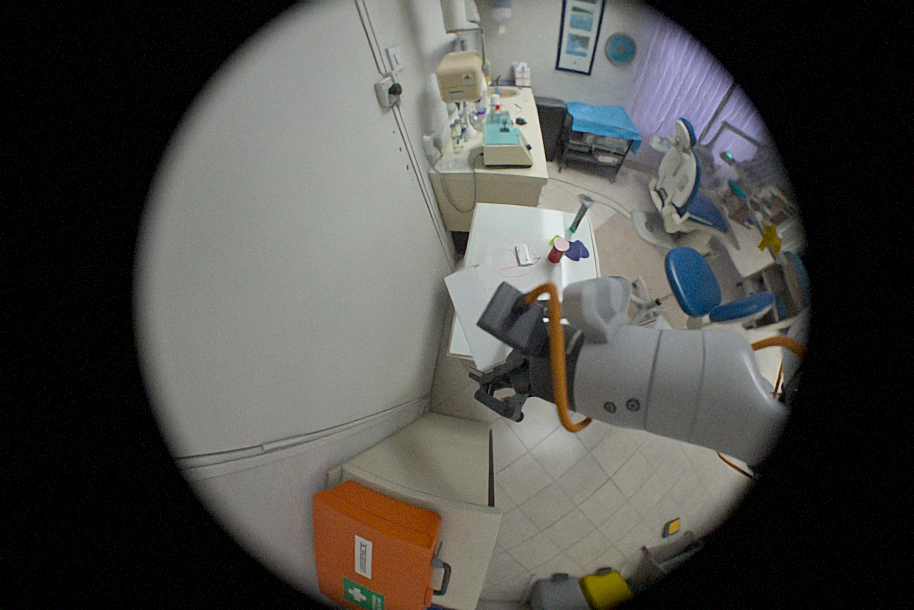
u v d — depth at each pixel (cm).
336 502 24.4
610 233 152.0
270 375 22.8
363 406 50.6
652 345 8.7
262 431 19.2
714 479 58.9
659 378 7.4
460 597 19.1
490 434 90.3
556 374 8.6
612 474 86.4
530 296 10.7
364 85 29.6
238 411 15.9
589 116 125.5
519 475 95.9
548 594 43.4
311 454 28.9
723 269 125.6
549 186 177.8
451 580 22.2
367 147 39.0
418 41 39.1
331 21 12.7
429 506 32.1
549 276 58.8
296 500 21.1
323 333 36.0
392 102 38.8
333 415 37.8
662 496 69.3
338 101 25.5
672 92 82.5
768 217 100.0
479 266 62.2
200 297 12.0
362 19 17.4
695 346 6.5
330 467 33.7
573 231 63.3
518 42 97.1
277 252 23.6
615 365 9.6
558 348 8.6
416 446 62.4
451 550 26.7
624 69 89.9
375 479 36.1
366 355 52.5
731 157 62.4
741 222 140.8
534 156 76.4
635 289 131.5
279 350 25.1
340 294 40.6
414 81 47.5
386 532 21.2
